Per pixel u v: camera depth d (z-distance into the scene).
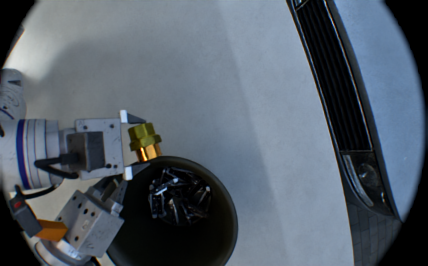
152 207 0.587
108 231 0.258
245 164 0.643
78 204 0.271
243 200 0.639
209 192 0.622
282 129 0.648
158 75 0.652
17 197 0.194
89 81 0.649
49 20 0.657
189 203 0.590
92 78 0.650
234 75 0.653
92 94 0.648
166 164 0.419
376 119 0.650
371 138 0.705
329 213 0.638
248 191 0.640
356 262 1.429
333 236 0.635
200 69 0.653
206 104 0.649
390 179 0.646
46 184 0.224
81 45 0.654
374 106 0.649
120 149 0.295
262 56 0.656
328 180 0.643
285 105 0.651
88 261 0.266
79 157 0.193
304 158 0.645
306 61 0.657
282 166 0.643
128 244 0.449
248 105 0.650
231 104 0.650
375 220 1.444
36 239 0.626
